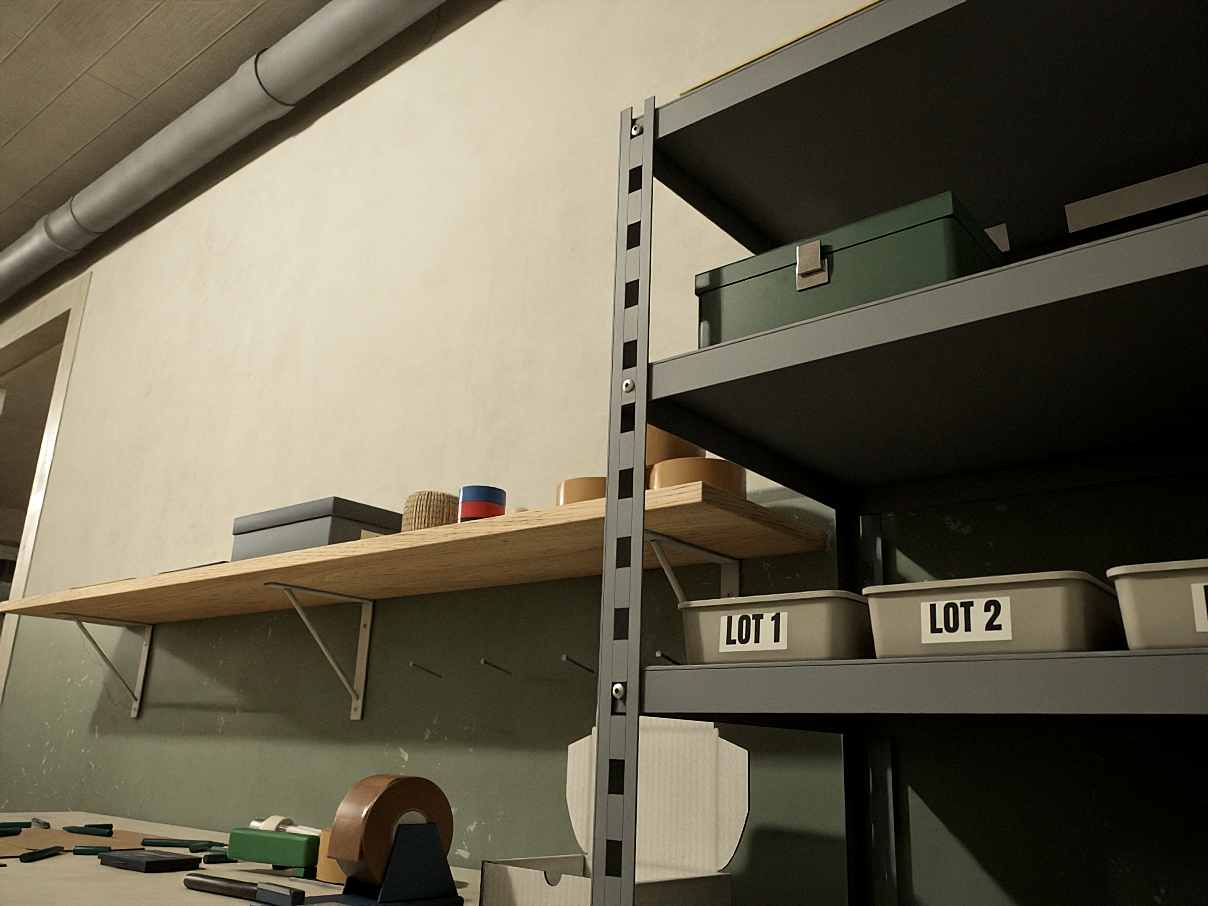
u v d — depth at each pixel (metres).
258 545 1.345
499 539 1.044
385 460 1.582
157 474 2.096
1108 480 0.862
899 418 0.802
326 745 1.497
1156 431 0.809
